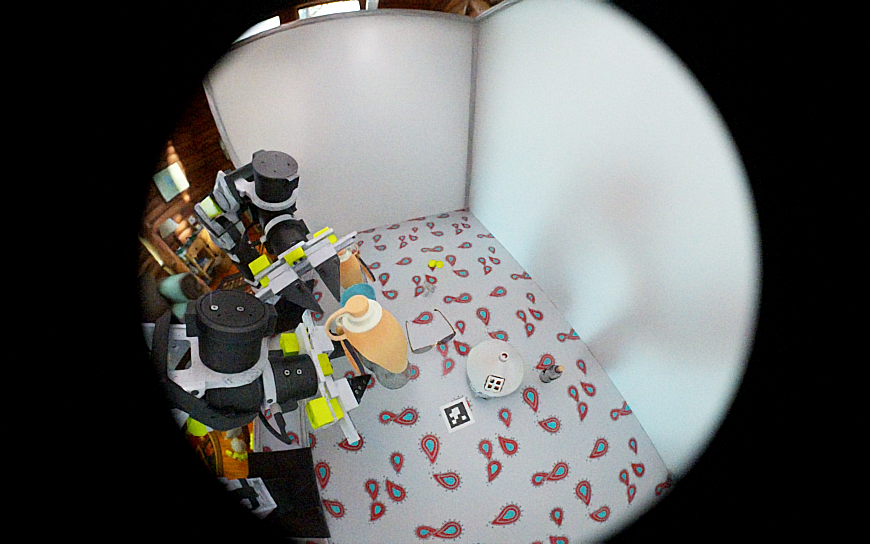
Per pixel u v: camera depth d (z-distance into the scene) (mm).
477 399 432
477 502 259
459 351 526
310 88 434
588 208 411
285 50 299
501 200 769
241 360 96
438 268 761
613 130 277
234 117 356
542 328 571
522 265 763
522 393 436
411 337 556
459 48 502
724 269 151
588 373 455
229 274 1868
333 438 341
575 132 362
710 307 180
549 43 285
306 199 714
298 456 276
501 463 319
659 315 287
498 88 526
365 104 559
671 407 243
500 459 326
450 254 821
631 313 356
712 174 137
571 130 370
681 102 133
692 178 172
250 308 114
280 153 184
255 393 114
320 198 742
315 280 710
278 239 216
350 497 248
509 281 714
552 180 491
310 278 690
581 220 443
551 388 438
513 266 771
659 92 158
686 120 141
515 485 280
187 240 1452
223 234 277
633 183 284
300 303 228
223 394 88
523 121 499
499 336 558
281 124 470
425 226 976
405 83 553
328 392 182
